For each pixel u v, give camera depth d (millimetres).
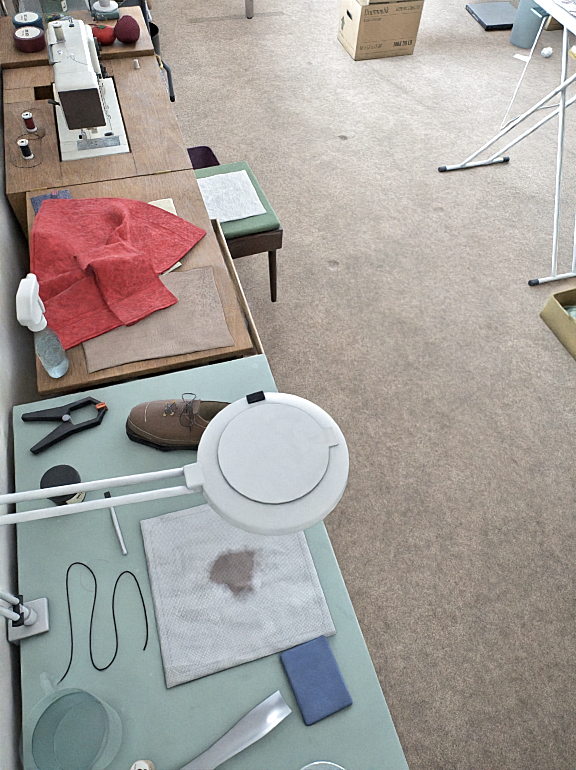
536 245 2519
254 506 577
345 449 627
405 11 3264
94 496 952
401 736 1421
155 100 1667
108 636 828
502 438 1935
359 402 1994
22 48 1746
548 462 1889
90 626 833
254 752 755
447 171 2810
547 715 1462
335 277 2347
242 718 772
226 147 2845
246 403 651
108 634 830
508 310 2283
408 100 3182
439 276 2378
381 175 2767
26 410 1042
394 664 1515
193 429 952
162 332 1160
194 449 998
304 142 2900
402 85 3275
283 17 3713
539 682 1505
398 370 2083
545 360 2141
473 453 1897
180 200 1409
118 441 1013
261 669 812
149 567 883
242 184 2015
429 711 1455
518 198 2709
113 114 1616
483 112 3144
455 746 1413
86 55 1447
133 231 1325
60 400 1058
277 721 763
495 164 2862
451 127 3042
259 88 3186
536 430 1960
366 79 3296
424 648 1541
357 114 3075
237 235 1879
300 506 581
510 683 1501
